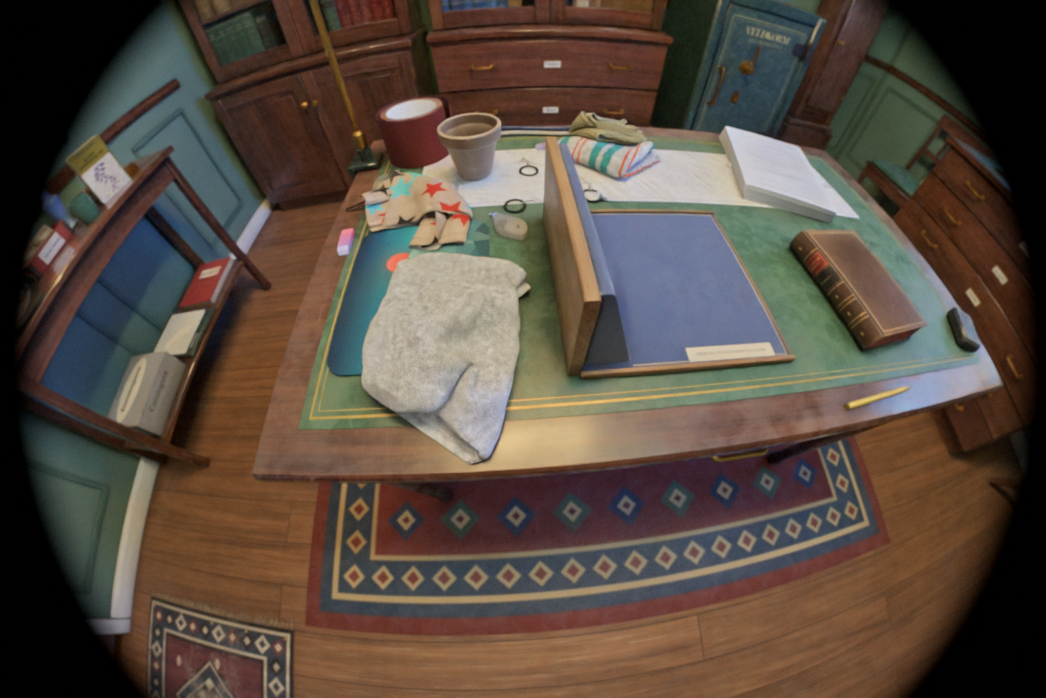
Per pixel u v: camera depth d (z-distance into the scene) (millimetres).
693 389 377
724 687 708
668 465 1056
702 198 572
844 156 1984
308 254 1612
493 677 758
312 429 355
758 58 1136
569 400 372
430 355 328
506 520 981
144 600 760
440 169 622
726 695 695
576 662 777
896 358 393
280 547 919
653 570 895
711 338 403
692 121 1444
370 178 621
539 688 742
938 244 973
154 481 994
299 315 442
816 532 910
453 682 749
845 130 1841
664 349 396
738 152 620
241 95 1172
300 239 1682
